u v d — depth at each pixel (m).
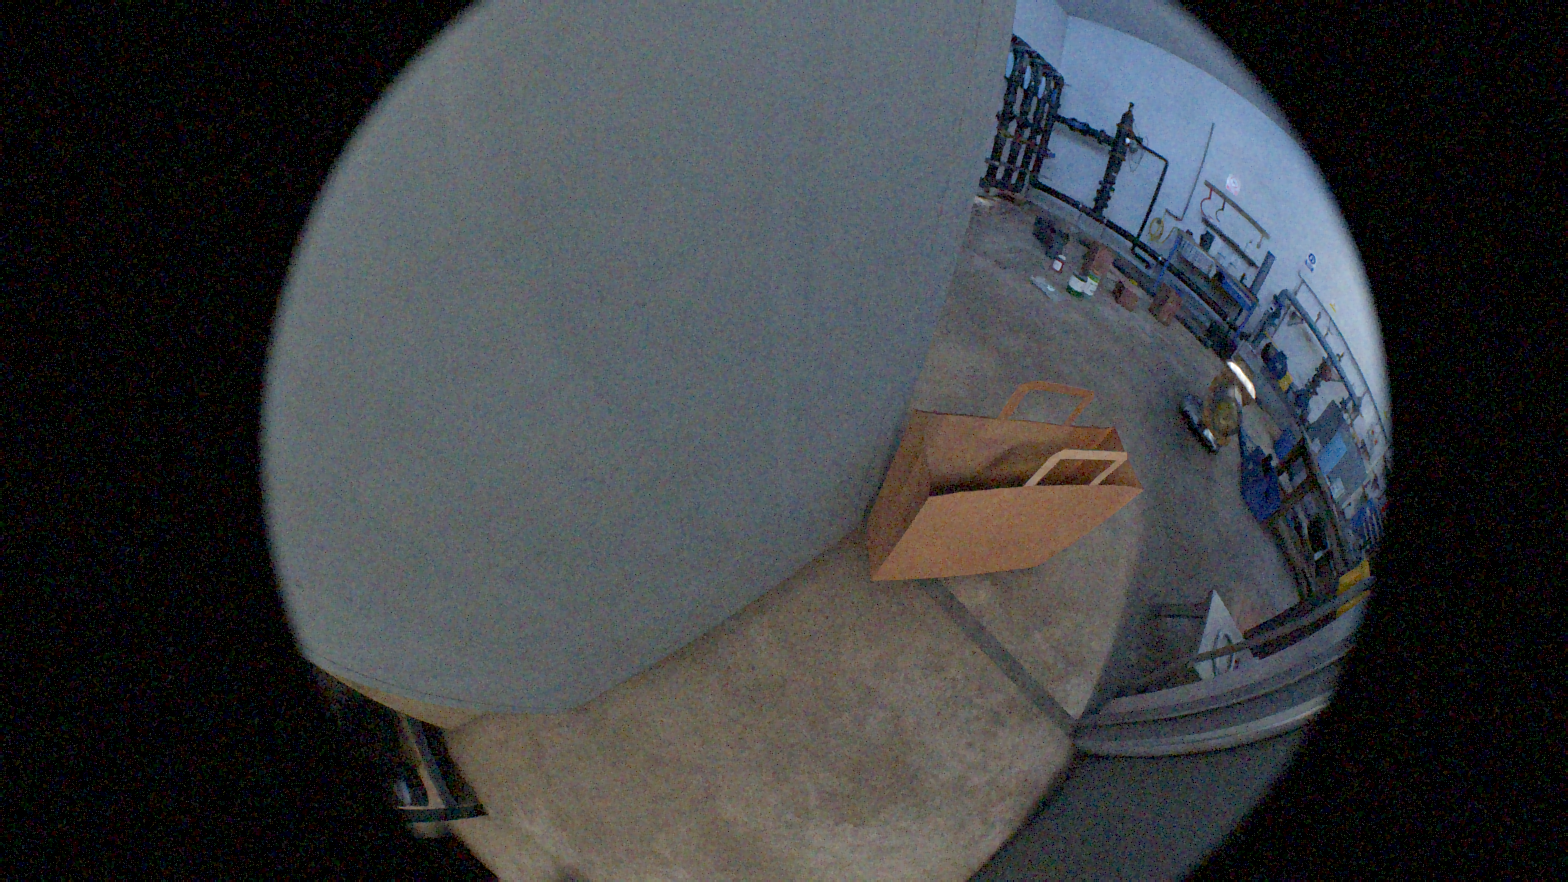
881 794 0.467
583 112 0.073
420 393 0.090
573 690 0.425
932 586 0.747
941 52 0.126
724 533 0.401
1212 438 1.080
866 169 0.184
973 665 0.639
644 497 0.264
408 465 0.098
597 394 0.177
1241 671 0.207
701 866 0.316
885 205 0.217
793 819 0.424
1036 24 1.320
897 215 0.231
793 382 0.296
